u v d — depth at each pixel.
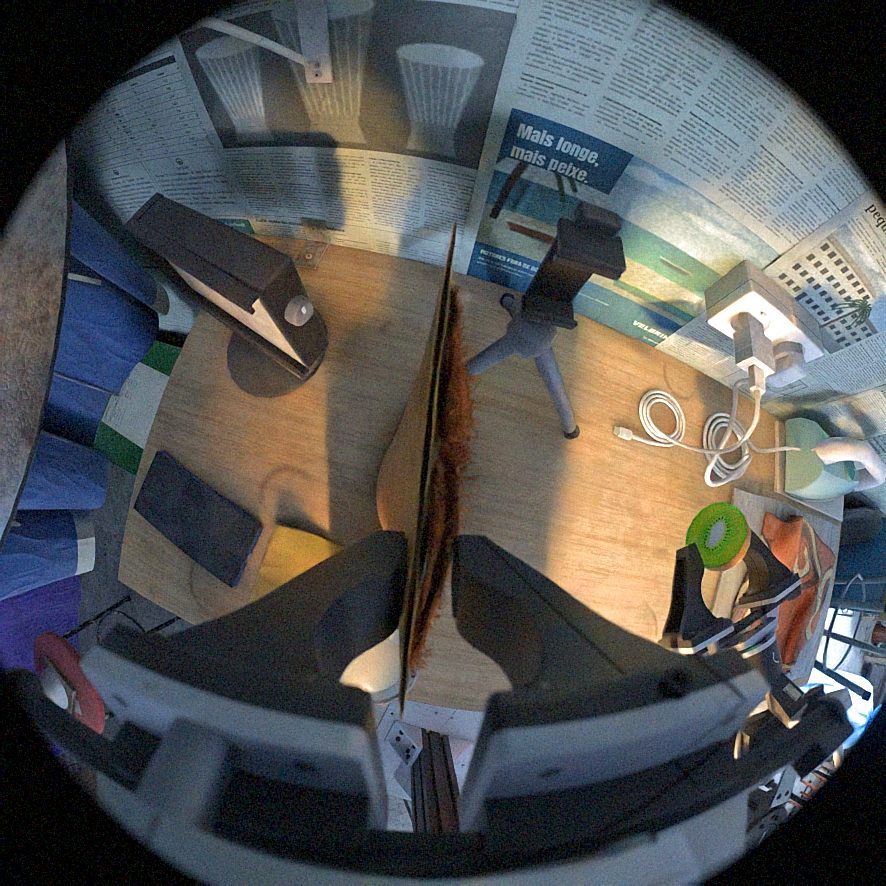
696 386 0.382
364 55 0.129
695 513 0.354
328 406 0.324
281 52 0.099
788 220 0.144
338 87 0.156
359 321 0.342
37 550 0.249
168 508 0.279
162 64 0.096
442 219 0.291
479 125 0.182
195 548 0.277
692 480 0.360
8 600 0.450
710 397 0.383
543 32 0.098
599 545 0.333
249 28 0.091
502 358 0.264
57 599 0.696
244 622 0.053
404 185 0.256
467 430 0.102
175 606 0.271
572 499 0.338
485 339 0.354
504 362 0.352
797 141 0.085
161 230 0.149
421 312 0.351
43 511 0.285
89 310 0.291
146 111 0.139
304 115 0.182
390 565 0.081
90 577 0.886
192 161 0.220
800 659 0.336
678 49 0.077
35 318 0.155
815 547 0.363
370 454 0.322
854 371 0.226
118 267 0.306
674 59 0.085
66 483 0.311
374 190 0.266
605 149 0.171
